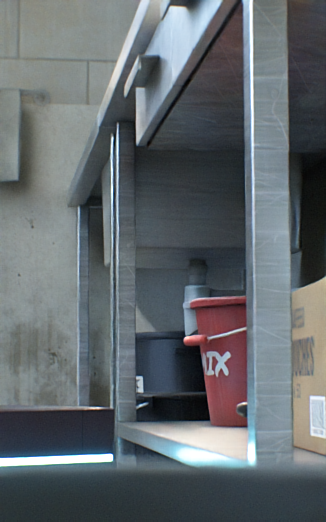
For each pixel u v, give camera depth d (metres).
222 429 2.196
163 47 1.888
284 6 1.298
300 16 1.437
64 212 3.990
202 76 1.715
